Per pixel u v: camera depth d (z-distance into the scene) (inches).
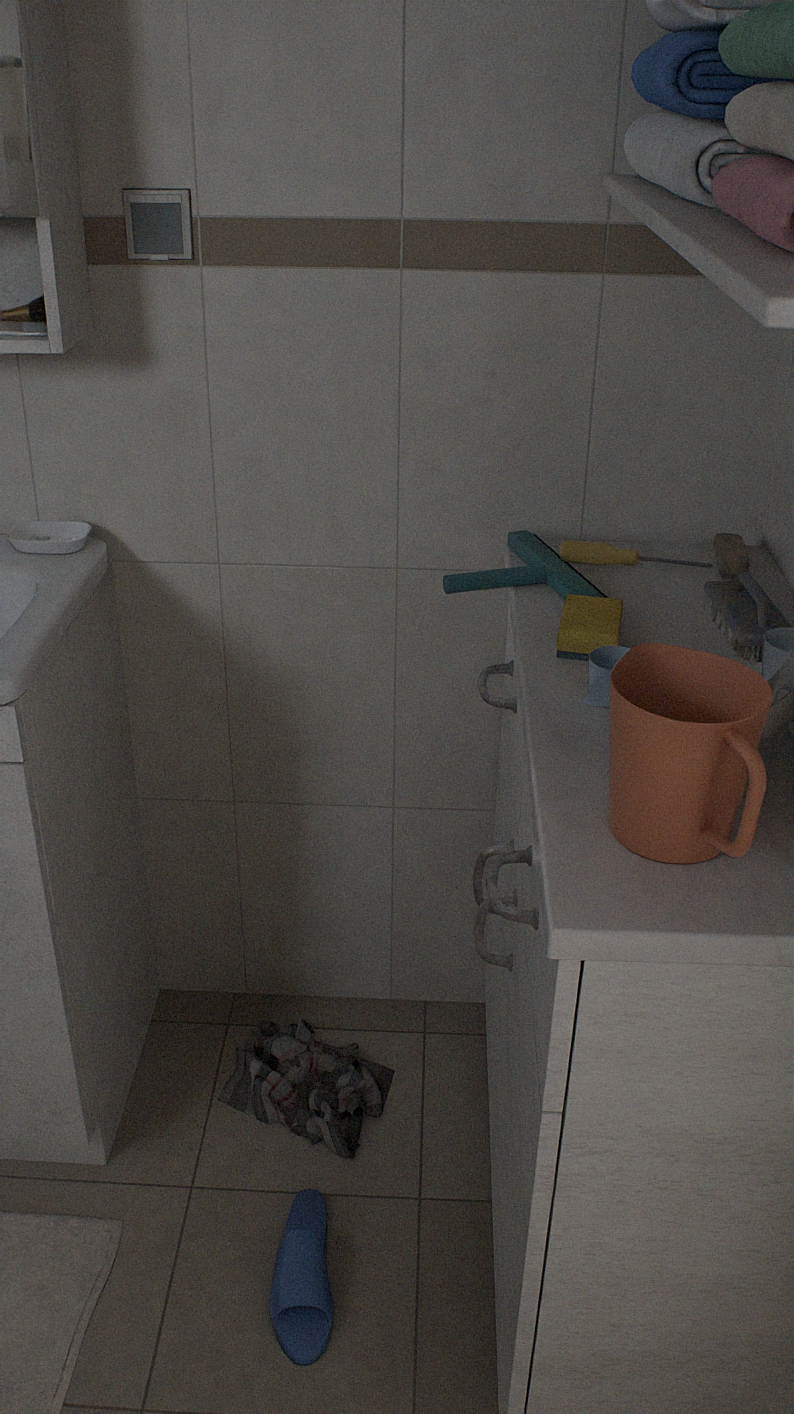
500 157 54.41
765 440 60.27
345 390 60.09
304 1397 55.71
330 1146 68.26
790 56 30.35
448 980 78.88
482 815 72.31
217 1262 62.15
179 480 62.83
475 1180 66.99
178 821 73.61
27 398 61.03
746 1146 38.96
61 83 52.39
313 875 75.14
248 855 74.62
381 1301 60.26
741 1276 42.31
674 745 34.88
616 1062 37.33
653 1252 41.83
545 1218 41.26
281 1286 58.70
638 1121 38.59
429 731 69.60
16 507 63.99
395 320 58.27
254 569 65.13
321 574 65.08
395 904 75.96
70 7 52.11
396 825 72.97
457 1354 57.73
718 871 37.16
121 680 68.13
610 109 53.18
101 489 63.28
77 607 58.13
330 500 62.99
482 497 62.51
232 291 57.95
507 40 52.01
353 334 58.70
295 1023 76.08
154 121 54.32
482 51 52.28
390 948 77.77
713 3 38.36
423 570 64.68
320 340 58.92
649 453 60.91
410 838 73.39
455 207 55.58
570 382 59.34
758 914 35.30
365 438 61.26
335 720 69.54
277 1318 58.65
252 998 79.88
